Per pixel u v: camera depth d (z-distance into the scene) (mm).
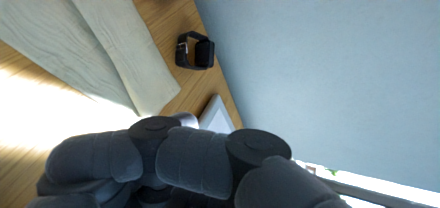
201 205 64
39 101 135
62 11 143
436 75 233
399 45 229
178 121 70
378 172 457
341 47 266
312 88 349
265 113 483
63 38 145
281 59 331
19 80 124
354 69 282
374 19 221
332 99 347
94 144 53
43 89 137
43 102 137
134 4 201
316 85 339
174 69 266
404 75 253
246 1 278
